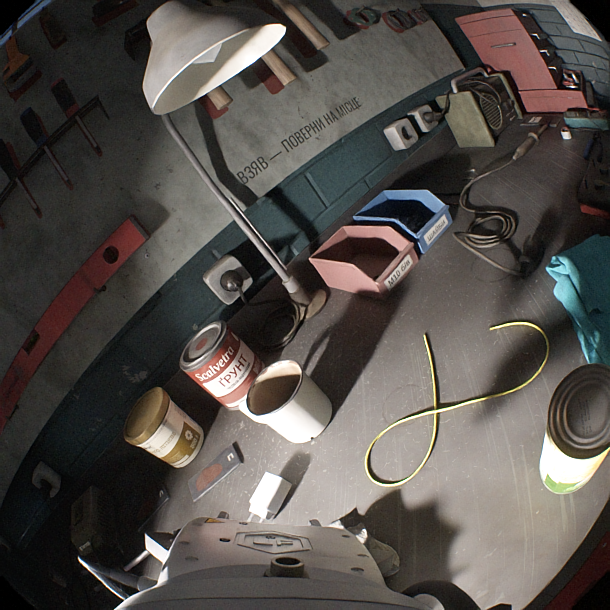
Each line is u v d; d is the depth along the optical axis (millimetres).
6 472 402
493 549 174
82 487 546
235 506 381
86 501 452
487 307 389
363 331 511
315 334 580
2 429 379
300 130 609
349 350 498
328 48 583
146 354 597
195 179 540
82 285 451
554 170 479
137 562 339
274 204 658
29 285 422
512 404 275
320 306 625
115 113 430
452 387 342
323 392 463
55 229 431
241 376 521
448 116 761
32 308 433
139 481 536
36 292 433
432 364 382
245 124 555
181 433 493
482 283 424
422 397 358
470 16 622
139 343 586
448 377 355
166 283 591
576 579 234
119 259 475
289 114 589
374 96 670
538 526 159
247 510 366
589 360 231
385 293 529
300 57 562
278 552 112
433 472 279
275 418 375
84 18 284
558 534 135
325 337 557
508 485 215
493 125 704
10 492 426
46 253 431
